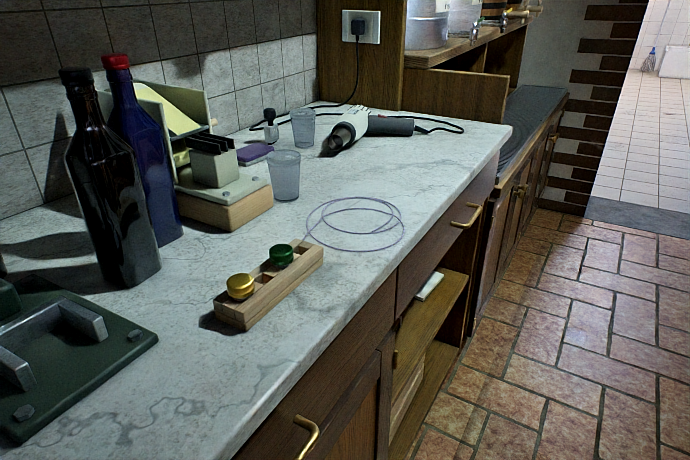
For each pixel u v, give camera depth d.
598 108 2.430
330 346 0.602
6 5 0.727
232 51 1.143
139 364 0.503
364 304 0.671
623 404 1.555
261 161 1.035
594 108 2.439
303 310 0.580
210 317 0.569
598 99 2.413
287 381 0.493
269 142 1.124
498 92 1.248
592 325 1.893
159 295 0.608
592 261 2.304
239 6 1.128
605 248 2.411
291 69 1.359
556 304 2.009
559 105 2.216
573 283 2.143
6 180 0.783
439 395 1.580
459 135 1.193
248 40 1.181
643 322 1.910
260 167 1.003
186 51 1.026
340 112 1.392
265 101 1.293
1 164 0.771
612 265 2.273
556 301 2.027
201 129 0.798
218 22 1.084
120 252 0.592
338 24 1.371
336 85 1.462
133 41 0.915
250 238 0.736
